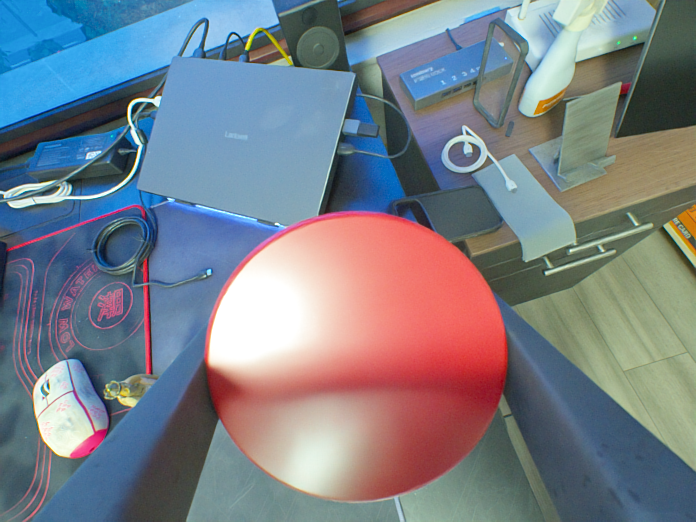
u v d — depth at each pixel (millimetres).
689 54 405
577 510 58
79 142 598
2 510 408
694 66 414
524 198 490
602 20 546
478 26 637
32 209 605
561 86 498
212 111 505
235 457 389
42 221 589
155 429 63
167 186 516
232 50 769
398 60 640
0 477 424
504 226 481
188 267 497
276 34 764
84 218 574
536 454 71
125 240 532
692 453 889
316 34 482
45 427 396
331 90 455
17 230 592
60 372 433
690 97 437
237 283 77
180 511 66
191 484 70
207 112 507
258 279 77
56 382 423
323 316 78
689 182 459
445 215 460
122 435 63
